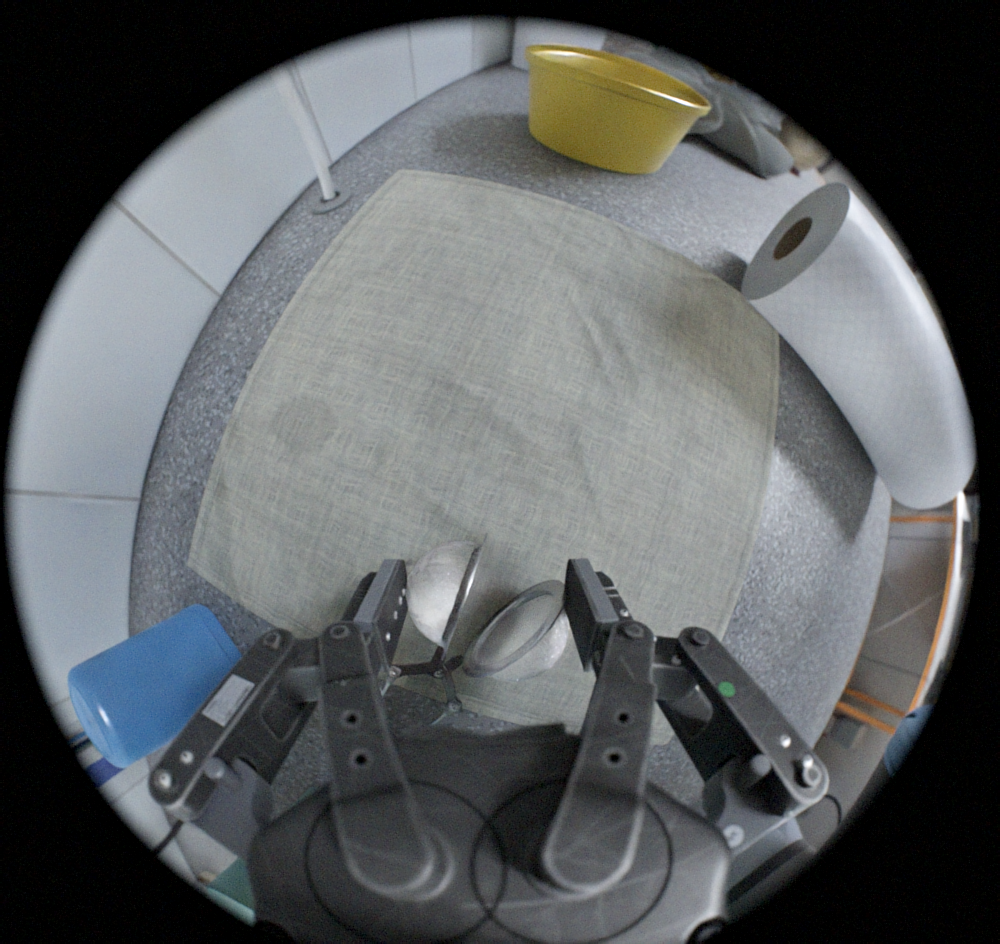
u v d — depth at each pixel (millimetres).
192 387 145
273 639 68
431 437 149
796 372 162
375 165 155
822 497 160
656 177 165
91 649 92
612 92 84
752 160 156
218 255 122
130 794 83
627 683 57
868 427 123
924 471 89
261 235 145
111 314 71
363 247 151
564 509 150
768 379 159
